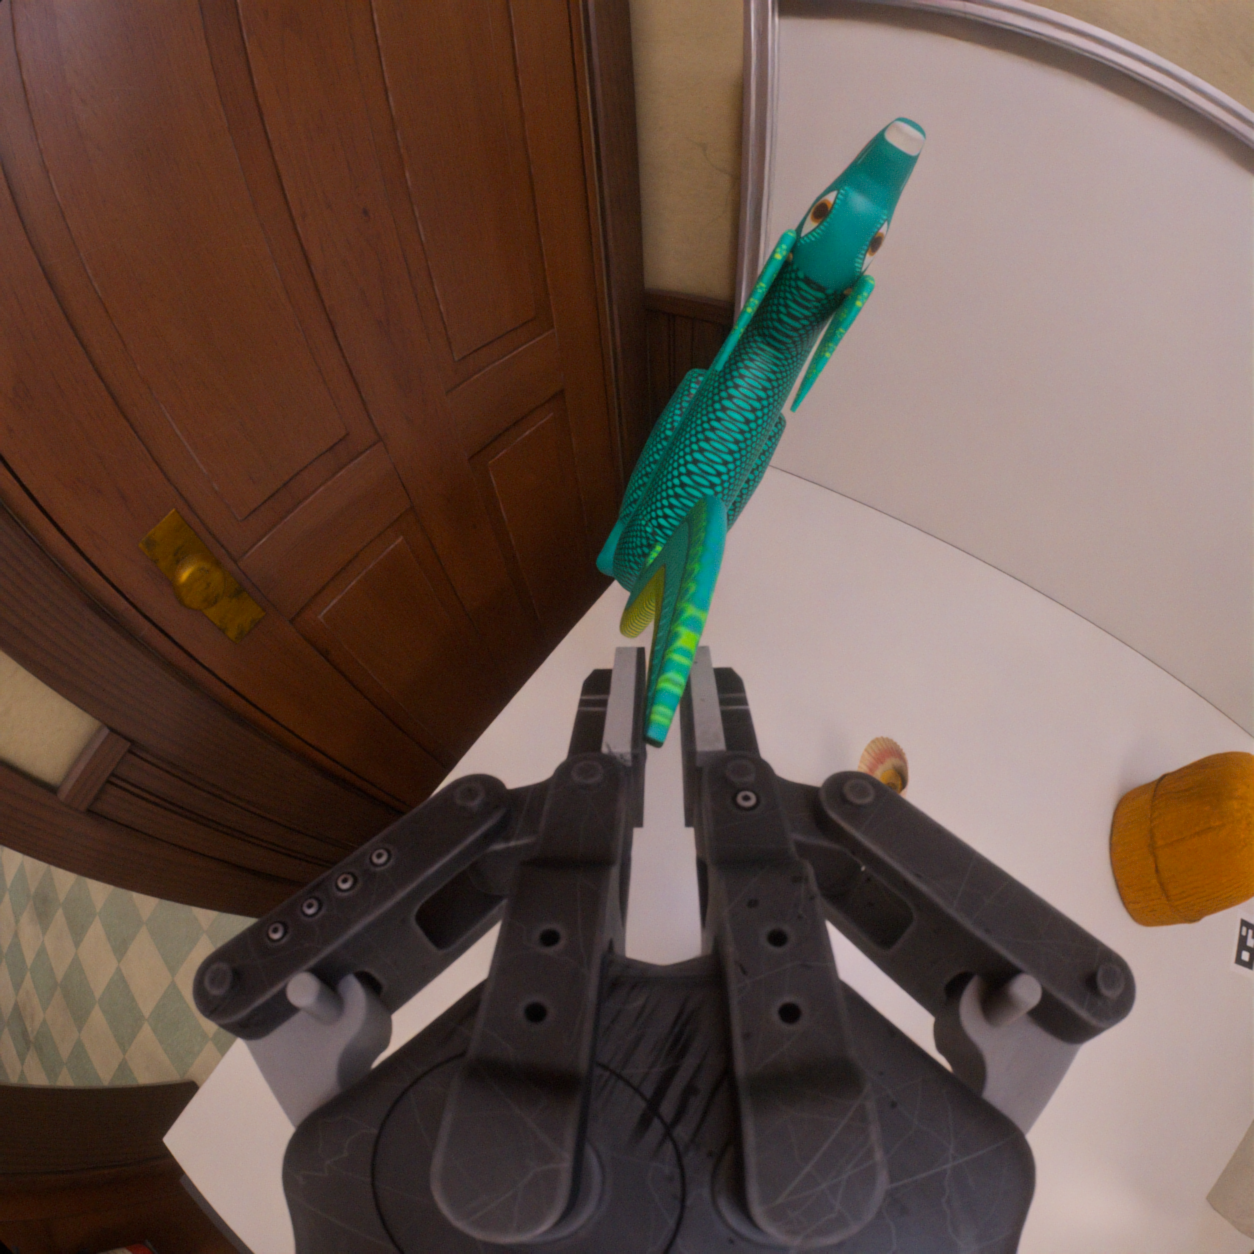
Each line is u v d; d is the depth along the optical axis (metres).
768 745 0.478
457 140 0.338
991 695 0.485
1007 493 0.511
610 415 0.838
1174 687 0.451
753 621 0.565
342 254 0.327
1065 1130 0.186
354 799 0.651
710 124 0.444
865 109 0.284
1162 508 0.362
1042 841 0.381
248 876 0.495
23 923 0.715
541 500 0.794
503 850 0.070
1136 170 0.160
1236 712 0.388
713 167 0.497
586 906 0.051
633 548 0.290
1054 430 0.414
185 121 0.136
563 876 0.055
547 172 0.448
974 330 0.402
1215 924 0.253
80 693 0.253
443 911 0.072
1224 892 0.191
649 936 0.380
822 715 0.492
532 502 0.776
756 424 0.235
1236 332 0.181
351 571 0.531
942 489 0.573
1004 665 0.506
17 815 0.193
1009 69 0.167
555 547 0.896
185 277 0.222
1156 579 0.416
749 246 0.466
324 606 0.515
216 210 0.210
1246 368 0.192
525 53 0.307
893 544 0.626
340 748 0.615
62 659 0.231
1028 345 0.372
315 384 0.382
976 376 0.439
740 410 0.231
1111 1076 0.204
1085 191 0.214
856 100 0.281
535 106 0.370
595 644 0.558
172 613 0.338
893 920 0.066
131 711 0.306
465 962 0.367
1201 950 0.243
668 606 0.122
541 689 0.529
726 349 0.191
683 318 0.716
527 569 0.850
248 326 0.294
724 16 0.301
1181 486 0.328
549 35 0.305
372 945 0.053
